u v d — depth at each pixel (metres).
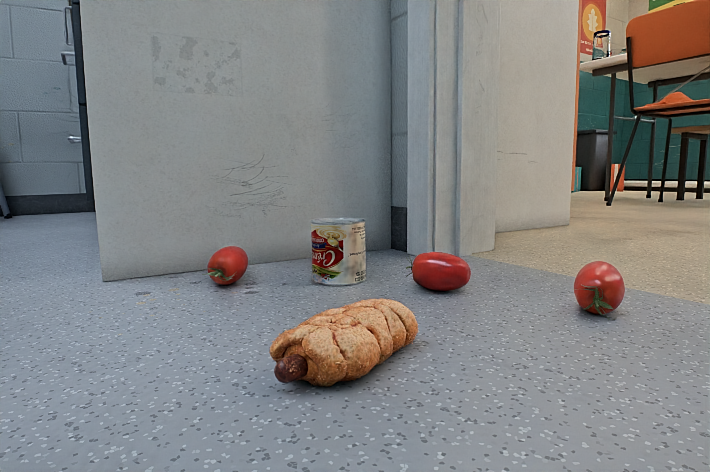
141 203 0.681
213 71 0.712
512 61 1.112
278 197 0.795
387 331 0.359
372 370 0.355
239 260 0.633
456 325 0.458
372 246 0.911
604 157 3.604
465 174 0.818
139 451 0.250
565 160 1.267
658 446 0.246
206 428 0.274
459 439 0.260
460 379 0.337
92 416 0.287
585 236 1.074
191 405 0.302
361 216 0.888
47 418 0.284
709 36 1.644
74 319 0.488
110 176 0.655
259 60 0.748
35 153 1.938
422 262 0.582
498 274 0.684
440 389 0.322
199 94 0.705
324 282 0.631
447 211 0.822
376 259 0.819
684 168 2.355
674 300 0.529
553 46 1.186
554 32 1.182
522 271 0.702
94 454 0.247
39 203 1.966
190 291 0.606
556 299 0.544
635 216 1.541
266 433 0.269
